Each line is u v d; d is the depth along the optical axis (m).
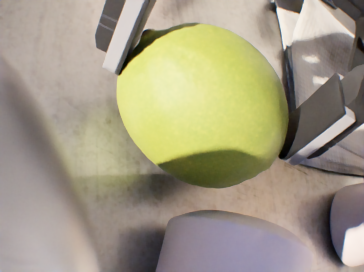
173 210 0.140
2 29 0.126
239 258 0.088
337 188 0.209
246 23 0.218
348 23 0.338
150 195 0.137
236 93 0.096
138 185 0.136
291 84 0.218
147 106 0.102
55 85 0.132
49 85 0.130
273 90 0.105
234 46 0.102
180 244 0.099
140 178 0.137
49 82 0.130
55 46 0.137
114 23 0.101
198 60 0.097
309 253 0.097
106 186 0.128
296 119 0.129
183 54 0.097
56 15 0.143
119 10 0.097
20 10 0.133
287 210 0.176
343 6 0.074
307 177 0.195
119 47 0.103
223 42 0.101
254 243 0.090
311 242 0.178
